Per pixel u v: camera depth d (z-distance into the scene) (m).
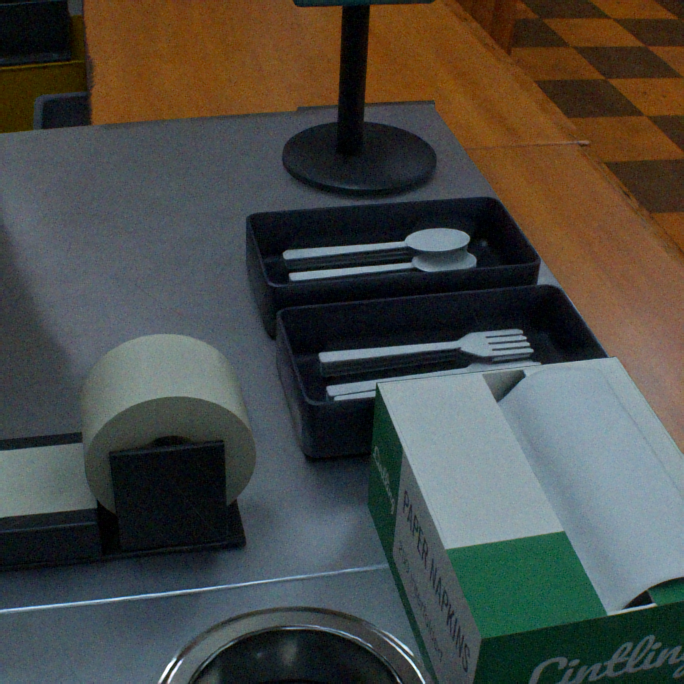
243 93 1.287
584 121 3.421
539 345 0.795
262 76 1.332
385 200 0.970
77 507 0.605
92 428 0.584
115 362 0.606
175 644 0.569
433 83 1.336
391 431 0.588
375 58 1.395
